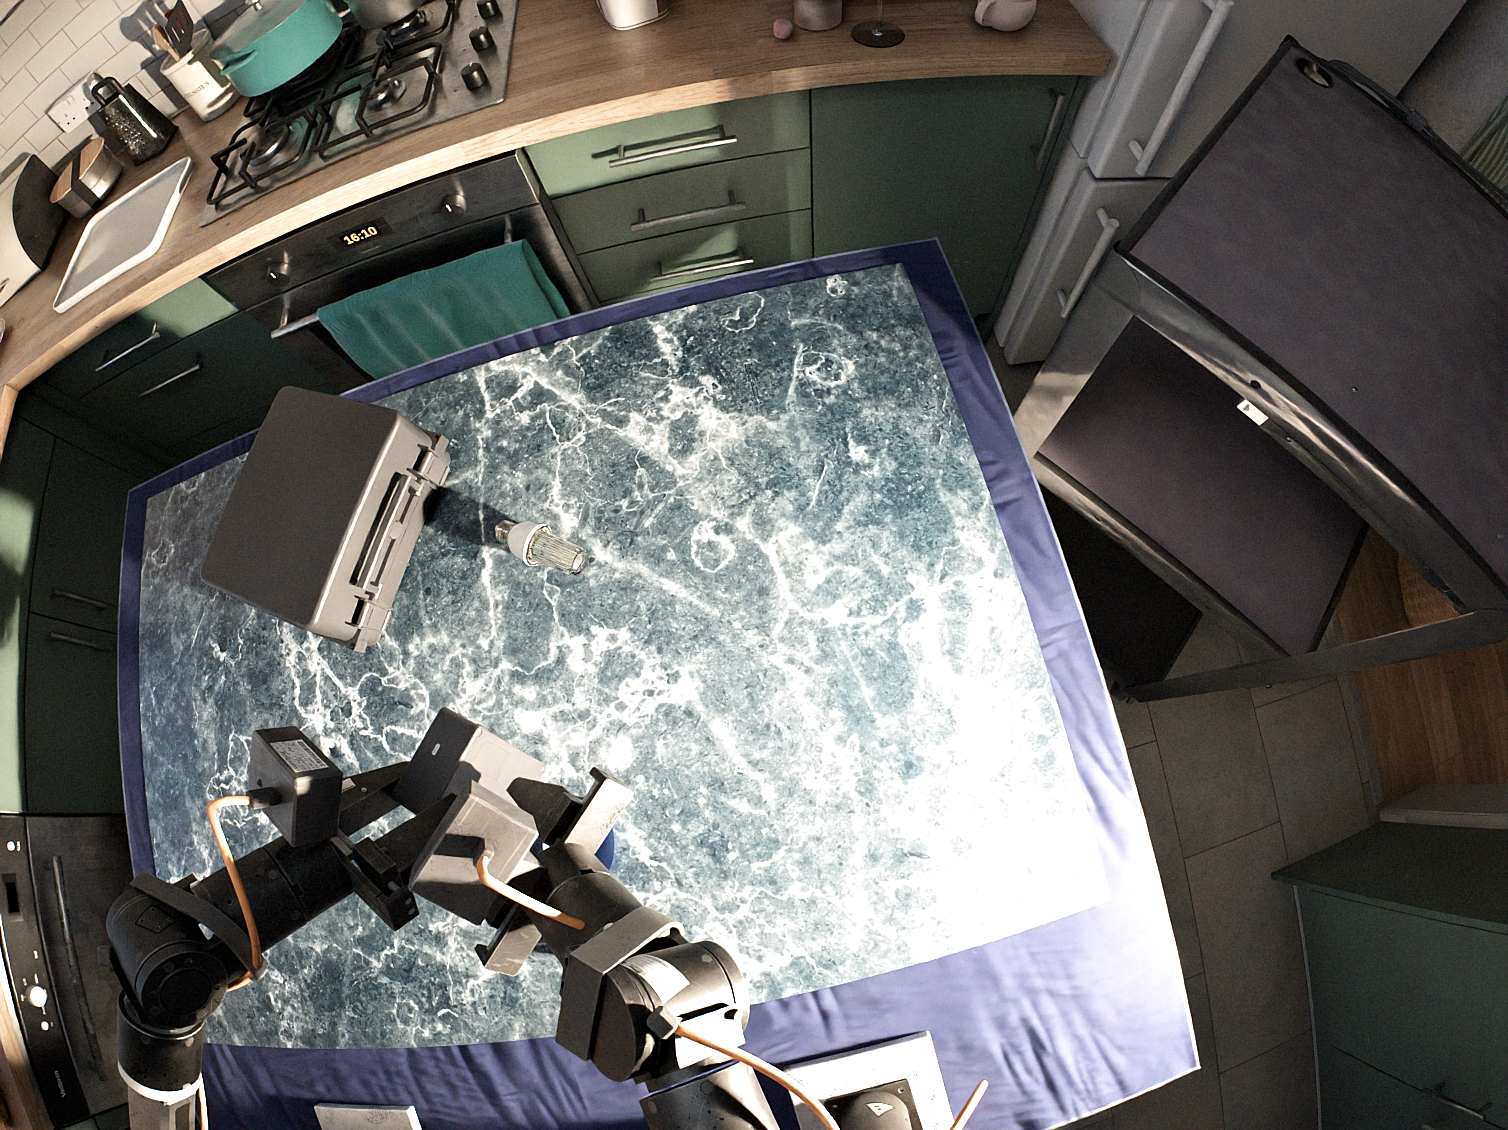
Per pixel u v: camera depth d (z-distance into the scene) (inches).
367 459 23.76
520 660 26.73
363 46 32.54
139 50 25.69
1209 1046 49.42
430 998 23.04
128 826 24.08
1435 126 32.37
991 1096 22.45
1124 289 21.16
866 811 25.38
